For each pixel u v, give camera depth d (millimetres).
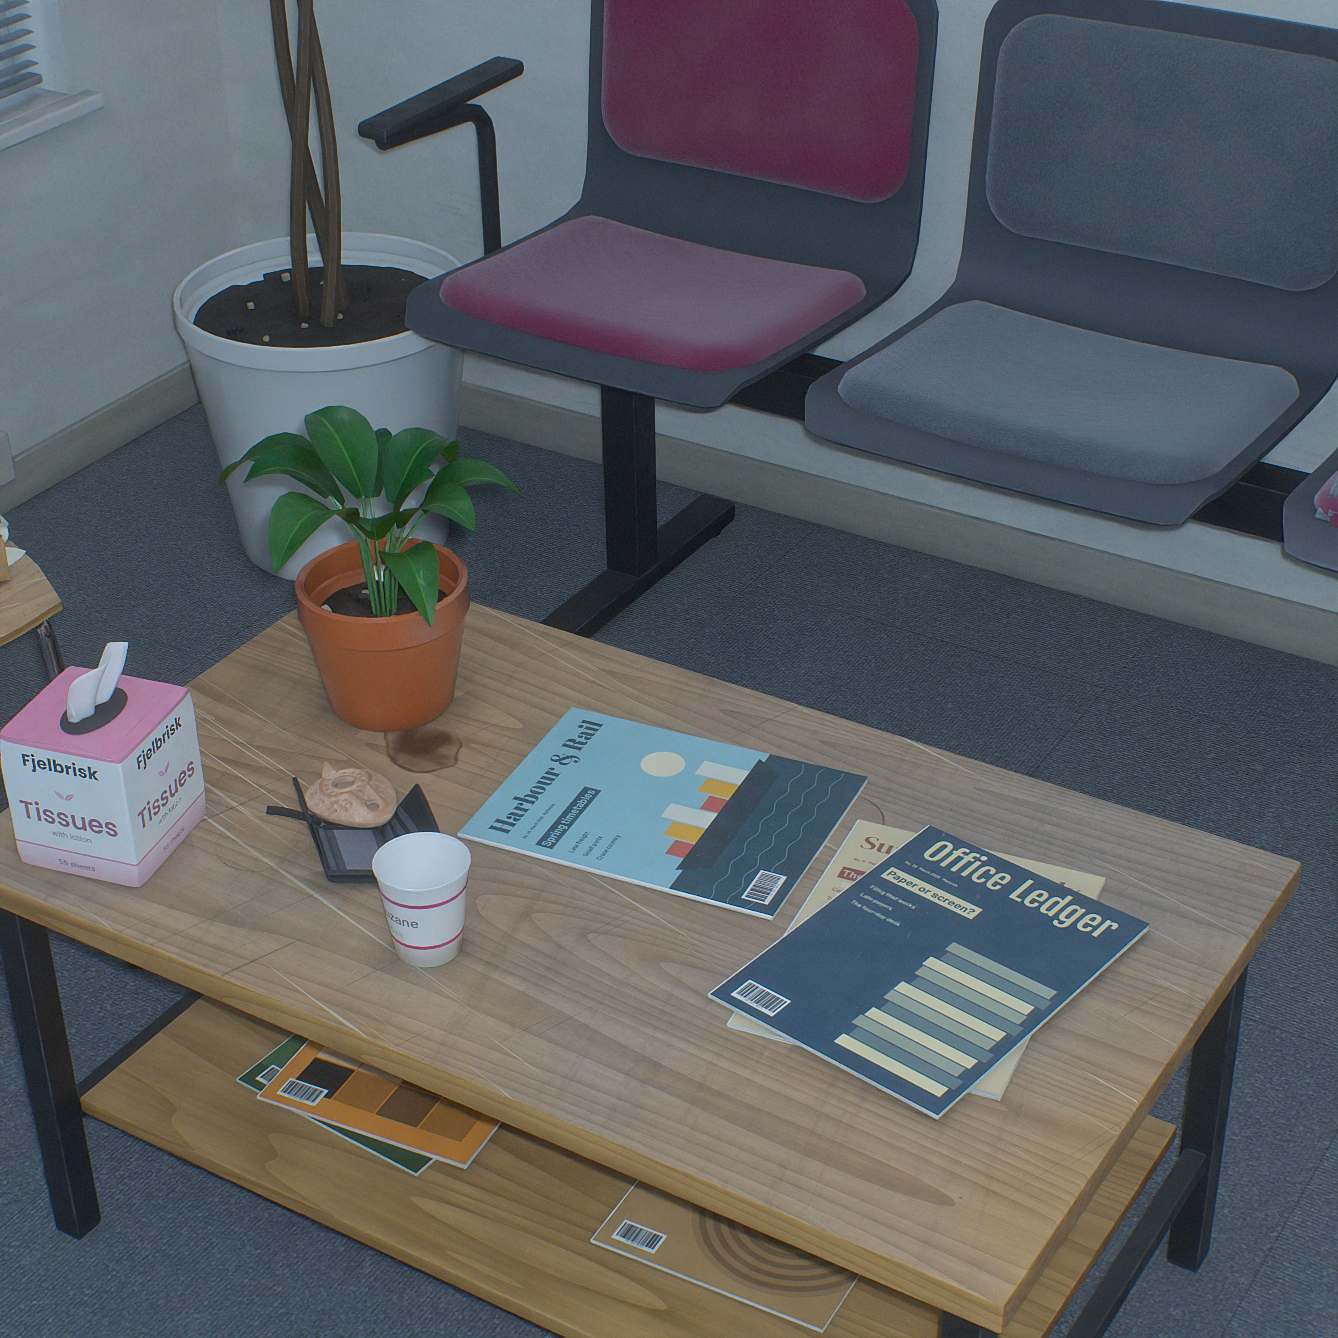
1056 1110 1749
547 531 3369
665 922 1938
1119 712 2966
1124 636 3114
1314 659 3057
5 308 3344
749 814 2053
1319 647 3045
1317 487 2463
